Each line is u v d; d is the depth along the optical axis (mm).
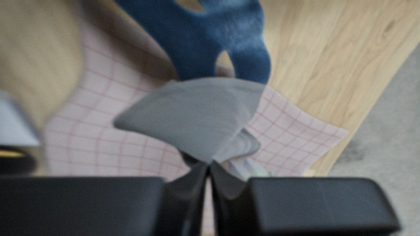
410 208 1853
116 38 250
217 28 211
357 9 282
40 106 271
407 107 1329
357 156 1450
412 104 1325
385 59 318
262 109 316
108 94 272
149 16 205
